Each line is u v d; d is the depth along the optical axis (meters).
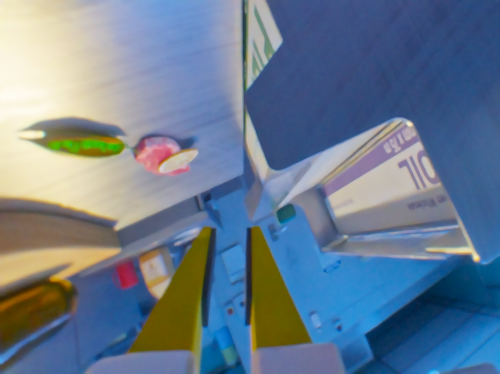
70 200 0.363
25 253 0.316
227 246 3.397
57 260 0.404
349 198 0.405
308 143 0.156
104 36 0.178
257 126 0.152
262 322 0.083
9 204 0.303
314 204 0.515
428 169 0.235
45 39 0.159
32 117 0.206
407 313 5.015
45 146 0.227
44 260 0.373
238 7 0.215
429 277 3.830
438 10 0.203
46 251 0.344
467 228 0.164
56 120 0.221
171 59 0.230
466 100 0.188
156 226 1.341
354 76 0.174
